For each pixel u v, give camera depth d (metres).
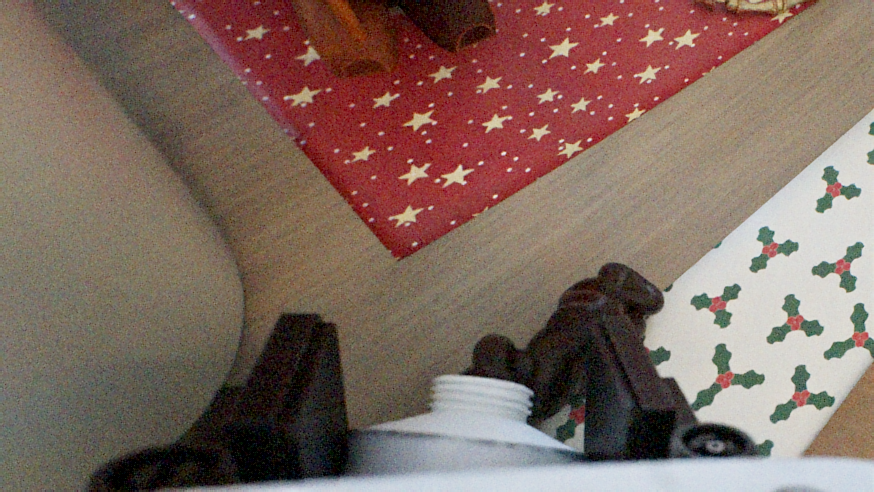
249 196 0.169
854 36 0.208
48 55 0.105
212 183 0.169
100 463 0.137
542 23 0.193
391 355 0.164
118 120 0.121
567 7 0.196
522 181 0.180
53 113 0.103
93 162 0.110
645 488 0.069
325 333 0.125
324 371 0.119
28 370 0.110
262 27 0.181
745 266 0.183
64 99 0.106
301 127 0.175
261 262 0.166
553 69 0.190
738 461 0.075
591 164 0.185
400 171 0.176
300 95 0.178
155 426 0.140
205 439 0.107
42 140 0.100
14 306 0.103
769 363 0.177
